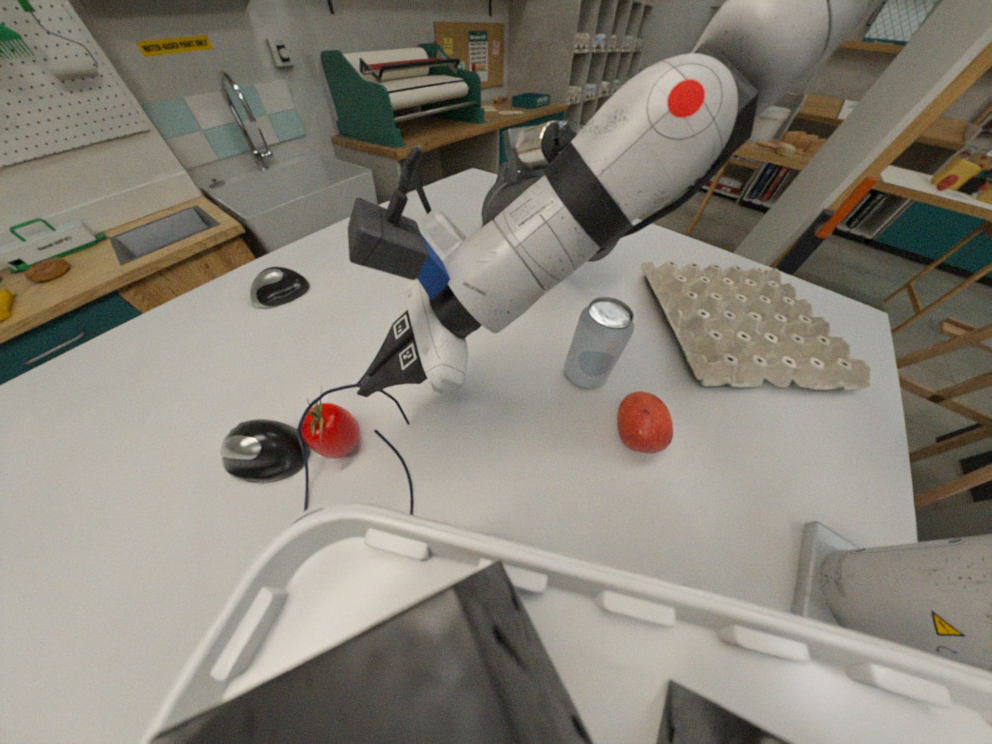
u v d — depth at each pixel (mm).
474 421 375
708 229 2616
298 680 50
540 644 88
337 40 1239
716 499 307
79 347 467
